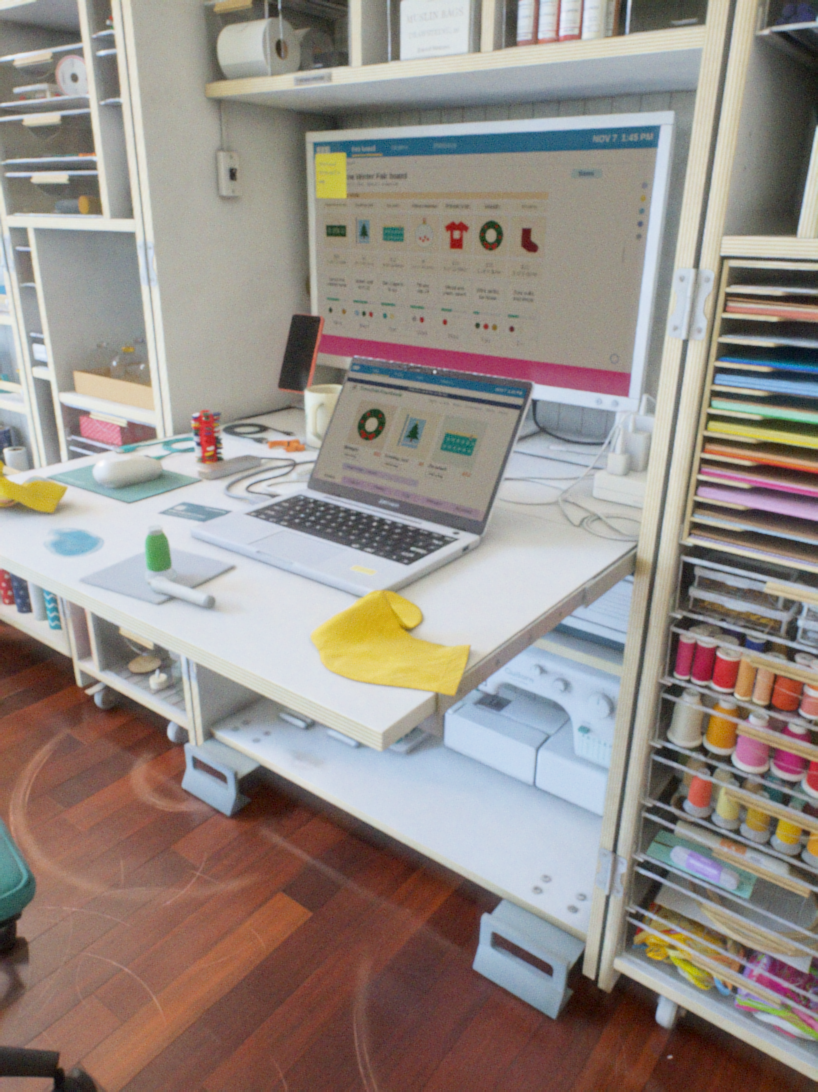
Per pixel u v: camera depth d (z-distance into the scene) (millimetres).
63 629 1995
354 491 1133
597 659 1262
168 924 1402
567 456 1371
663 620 1008
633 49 961
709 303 865
